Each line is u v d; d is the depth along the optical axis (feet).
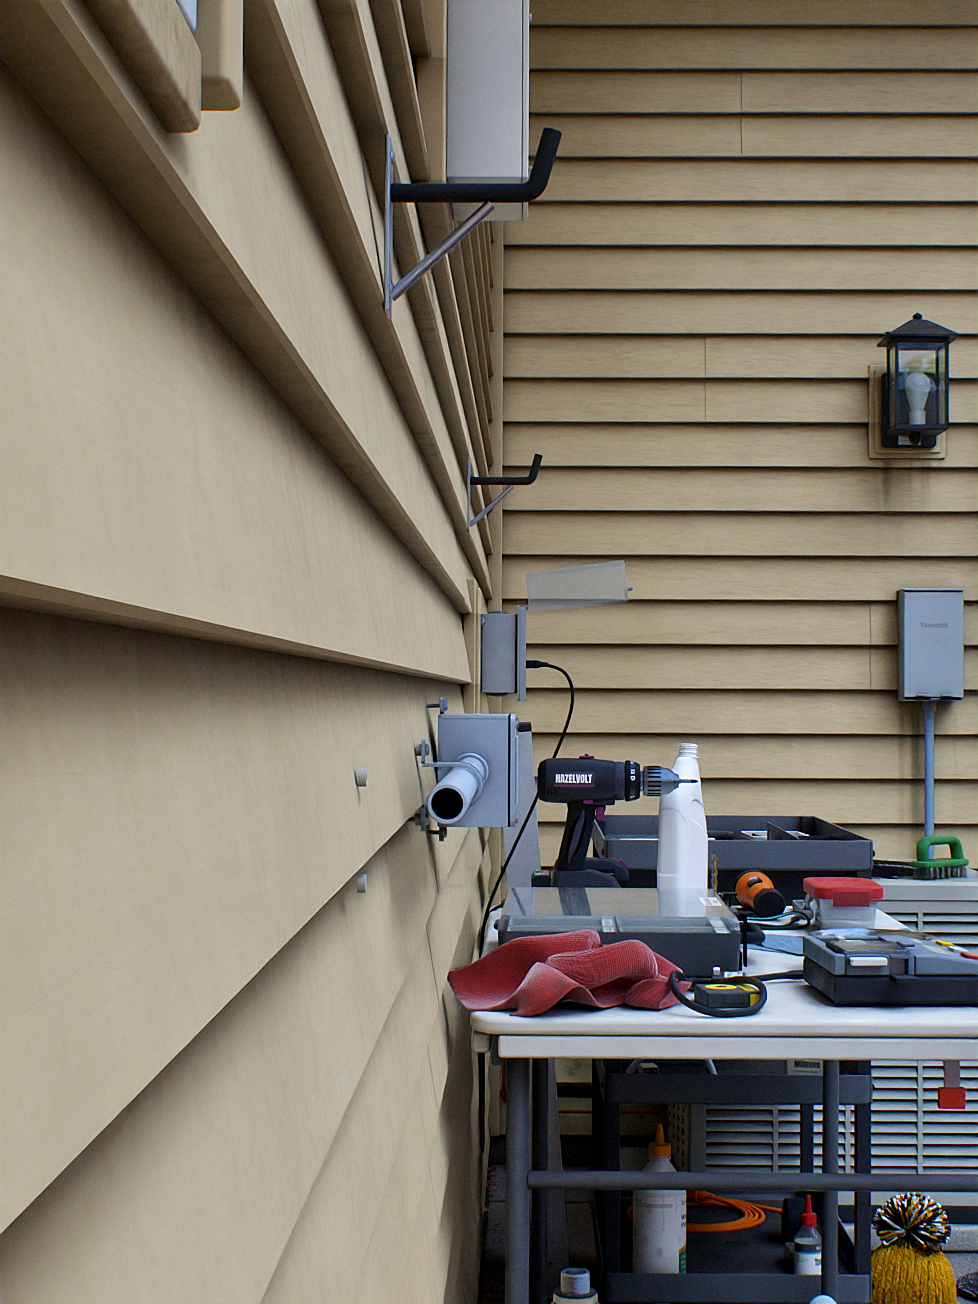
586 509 16.450
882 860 15.272
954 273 16.466
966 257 16.488
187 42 1.578
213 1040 2.169
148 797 1.722
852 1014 7.461
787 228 16.491
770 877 11.757
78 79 1.380
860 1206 11.371
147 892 1.653
